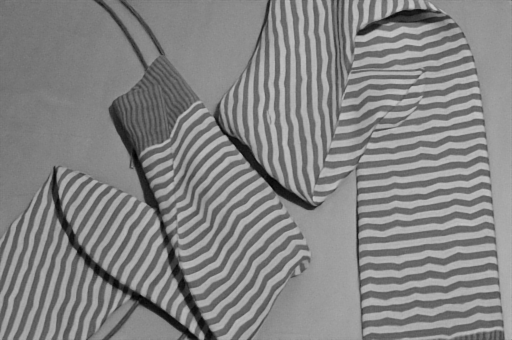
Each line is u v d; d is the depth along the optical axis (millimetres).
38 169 574
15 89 591
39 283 548
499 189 550
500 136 560
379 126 560
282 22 576
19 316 542
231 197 543
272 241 532
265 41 576
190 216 548
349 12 560
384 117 559
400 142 560
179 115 568
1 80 594
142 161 557
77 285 547
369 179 555
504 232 542
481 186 549
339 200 554
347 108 561
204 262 534
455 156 555
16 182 572
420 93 564
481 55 576
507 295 531
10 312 543
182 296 534
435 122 563
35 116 585
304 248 537
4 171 575
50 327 541
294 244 535
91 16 603
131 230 545
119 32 598
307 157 546
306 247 540
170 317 540
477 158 554
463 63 571
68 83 590
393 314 529
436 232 540
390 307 531
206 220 545
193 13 599
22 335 538
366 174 556
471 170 552
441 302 530
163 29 597
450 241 539
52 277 549
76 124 581
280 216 544
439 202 546
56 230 558
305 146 551
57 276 549
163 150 552
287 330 533
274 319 536
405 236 541
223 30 594
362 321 530
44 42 600
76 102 586
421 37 580
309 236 549
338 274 541
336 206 553
